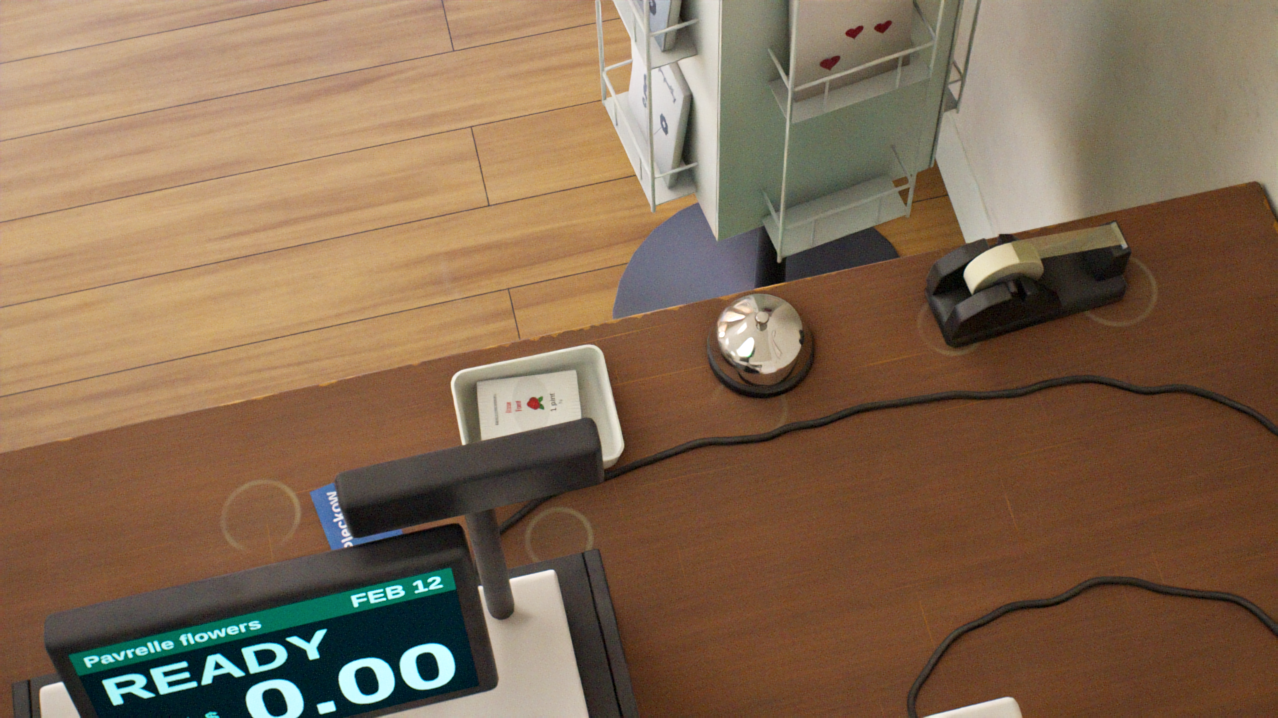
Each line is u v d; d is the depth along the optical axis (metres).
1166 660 1.557
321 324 2.737
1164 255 1.734
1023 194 2.498
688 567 1.595
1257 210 1.756
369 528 1.205
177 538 1.609
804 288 1.719
